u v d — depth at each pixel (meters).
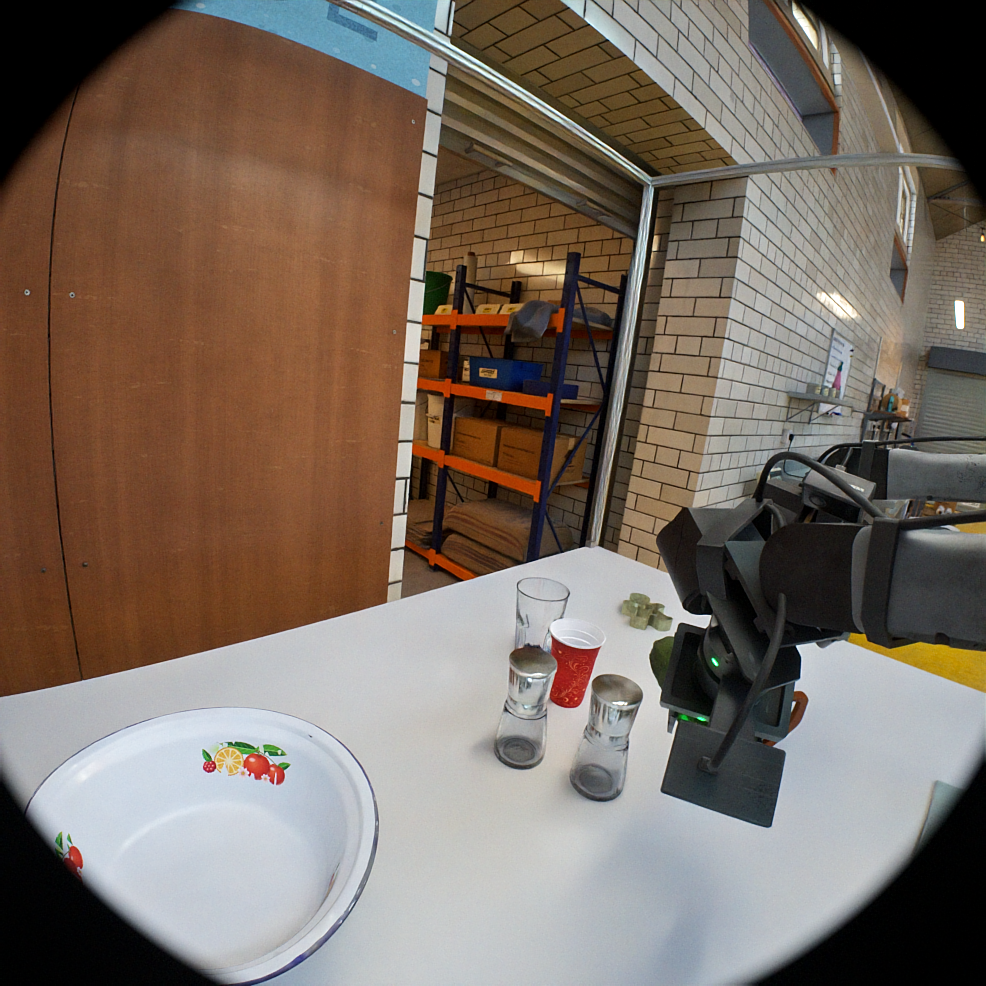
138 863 0.377
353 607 1.112
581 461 2.706
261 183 0.777
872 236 3.769
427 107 0.957
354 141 0.861
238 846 0.421
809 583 0.267
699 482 2.279
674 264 2.259
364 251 0.932
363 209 0.908
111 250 0.660
